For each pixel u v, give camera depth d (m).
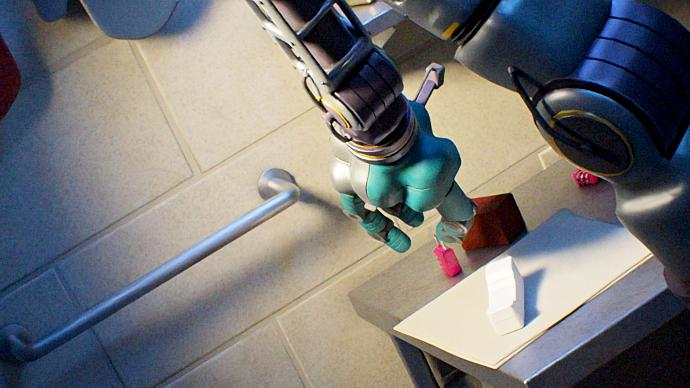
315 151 2.459
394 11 2.185
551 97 1.593
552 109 1.599
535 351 2.095
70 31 2.301
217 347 2.444
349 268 2.506
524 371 2.063
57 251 2.337
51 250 2.333
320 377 2.512
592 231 2.314
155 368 2.413
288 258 2.466
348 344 2.521
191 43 2.366
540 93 1.609
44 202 2.320
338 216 2.486
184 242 2.404
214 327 2.438
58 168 2.321
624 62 1.571
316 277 2.487
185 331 2.422
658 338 2.724
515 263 2.332
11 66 2.212
